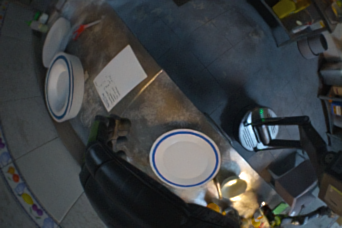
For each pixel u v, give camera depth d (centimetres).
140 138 39.1
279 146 100.2
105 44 30.1
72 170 22.2
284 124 86.3
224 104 133.8
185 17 108.7
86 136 34.1
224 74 127.9
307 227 144.8
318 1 44.2
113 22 28.8
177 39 112.6
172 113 39.7
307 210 186.2
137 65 34.6
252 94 137.5
